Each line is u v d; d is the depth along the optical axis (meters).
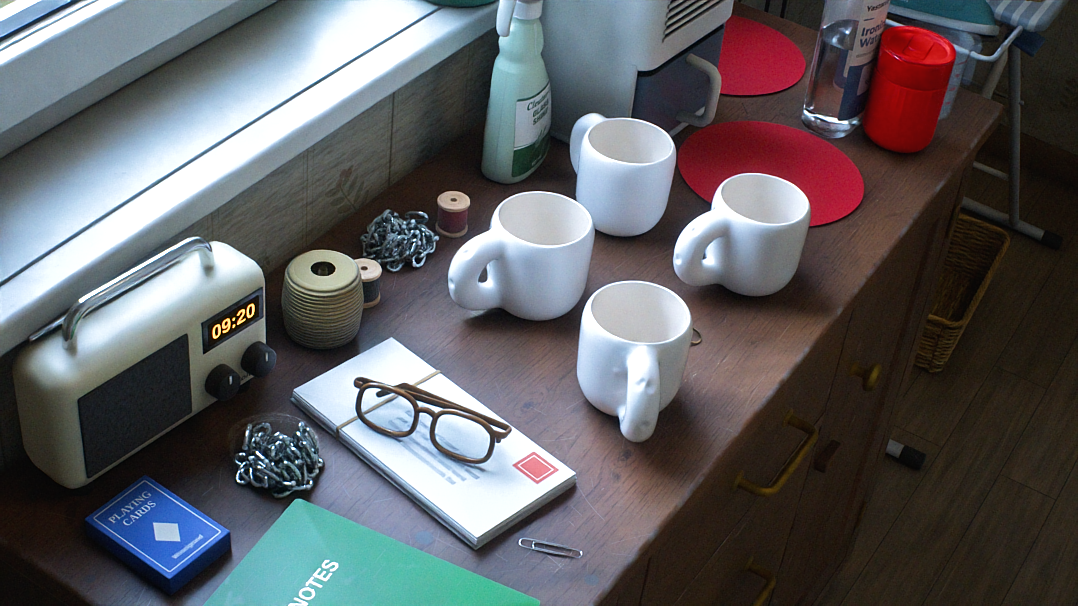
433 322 1.442
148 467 1.262
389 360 1.375
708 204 1.634
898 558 2.459
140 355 1.196
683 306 1.348
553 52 1.639
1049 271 3.122
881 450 2.181
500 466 1.286
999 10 2.083
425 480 1.266
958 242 3.041
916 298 1.952
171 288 1.240
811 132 1.768
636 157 1.598
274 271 1.478
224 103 1.400
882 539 2.489
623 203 1.529
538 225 1.481
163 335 1.210
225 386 1.273
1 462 1.260
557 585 1.209
